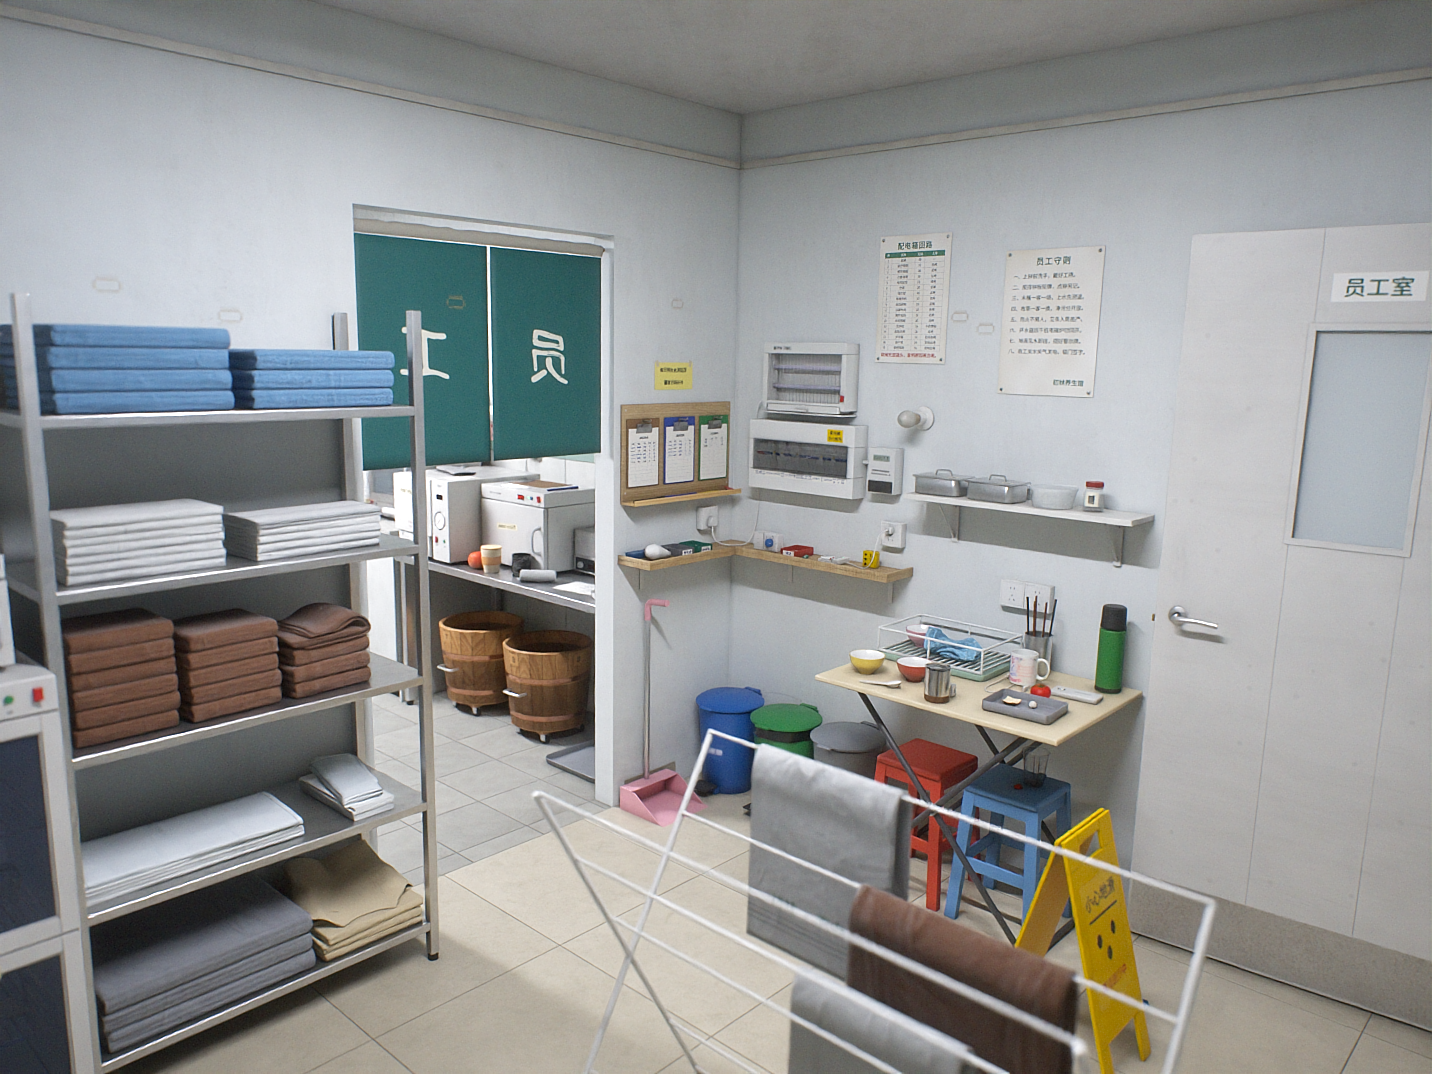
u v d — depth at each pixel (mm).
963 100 3420
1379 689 2729
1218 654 2957
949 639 3516
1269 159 2844
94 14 2436
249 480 2845
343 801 2795
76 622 2368
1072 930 3226
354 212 5999
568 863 3587
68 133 2430
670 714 4206
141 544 2333
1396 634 2690
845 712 4043
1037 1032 1694
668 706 4191
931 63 3277
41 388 2187
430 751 2899
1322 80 2740
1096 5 2710
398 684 2798
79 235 2474
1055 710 3028
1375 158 2682
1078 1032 2739
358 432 3059
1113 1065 2613
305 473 2958
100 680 2306
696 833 3828
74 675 2271
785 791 2122
